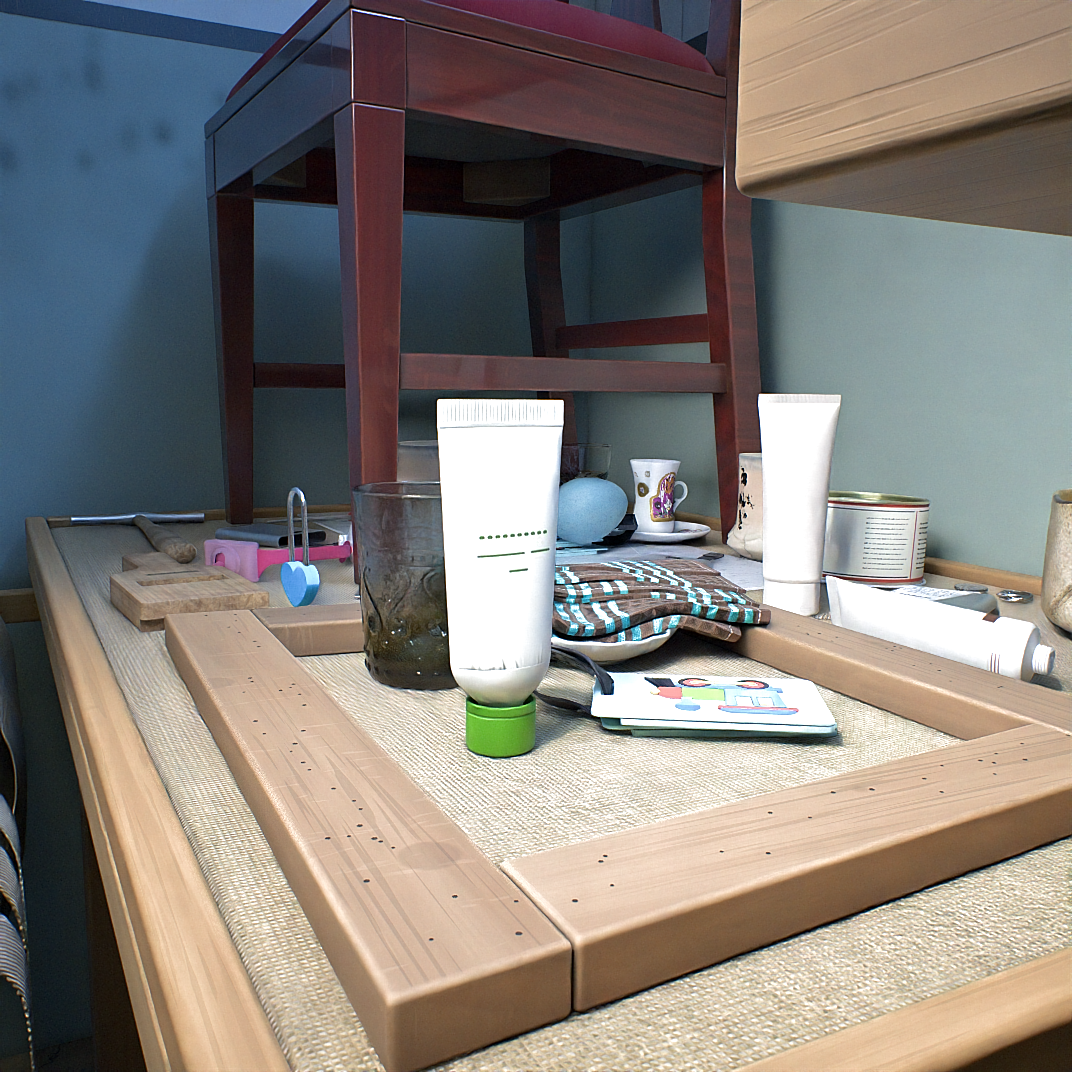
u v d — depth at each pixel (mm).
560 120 833
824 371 1042
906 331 947
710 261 978
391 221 757
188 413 1207
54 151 1110
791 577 699
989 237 864
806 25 118
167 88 1153
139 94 1141
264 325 1235
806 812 328
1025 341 839
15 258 1105
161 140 1157
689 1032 247
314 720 413
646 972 263
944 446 916
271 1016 254
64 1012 1227
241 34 1181
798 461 693
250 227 1112
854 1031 232
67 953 1221
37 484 1143
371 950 244
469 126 804
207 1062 219
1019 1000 245
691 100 909
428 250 1317
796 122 121
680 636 648
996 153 106
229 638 546
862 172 116
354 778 352
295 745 384
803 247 1059
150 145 1152
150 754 436
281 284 1238
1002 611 734
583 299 1430
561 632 576
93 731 429
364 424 770
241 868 329
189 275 1188
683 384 958
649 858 294
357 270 750
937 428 922
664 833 311
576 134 843
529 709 432
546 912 265
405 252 1304
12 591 1065
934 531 931
